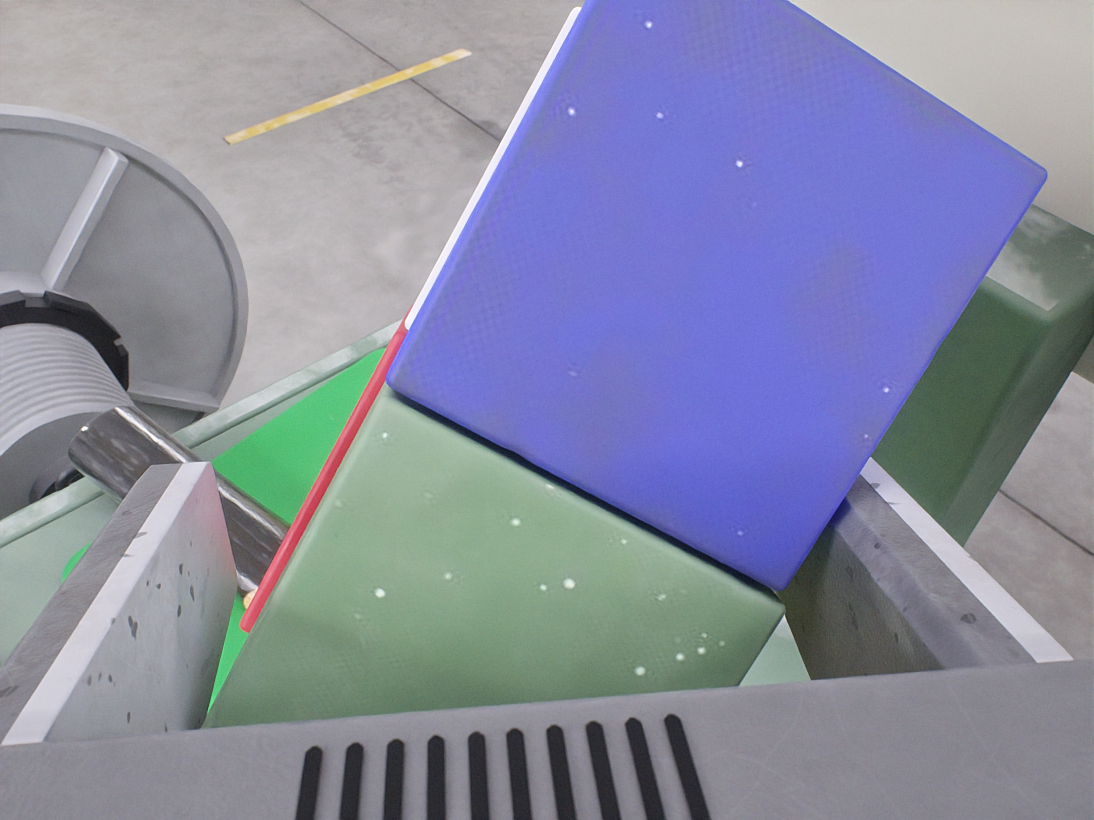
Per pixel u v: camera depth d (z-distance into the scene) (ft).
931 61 0.812
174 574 0.328
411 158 7.332
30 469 2.501
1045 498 5.097
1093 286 0.766
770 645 1.192
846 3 0.842
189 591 0.344
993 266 0.779
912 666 0.269
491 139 7.518
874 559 0.298
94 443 1.286
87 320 2.838
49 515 1.328
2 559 1.278
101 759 0.173
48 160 2.665
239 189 7.047
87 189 2.763
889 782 0.165
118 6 9.120
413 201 6.946
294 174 7.182
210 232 3.150
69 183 2.743
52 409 2.465
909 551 0.294
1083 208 0.796
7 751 0.176
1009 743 0.172
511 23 8.885
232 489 1.245
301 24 8.867
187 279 3.202
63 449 2.532
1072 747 0.170
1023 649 0.246
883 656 0.289
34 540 1.299
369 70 8.273
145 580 0.300
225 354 3.506
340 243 6.605
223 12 9.035
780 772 0.167
